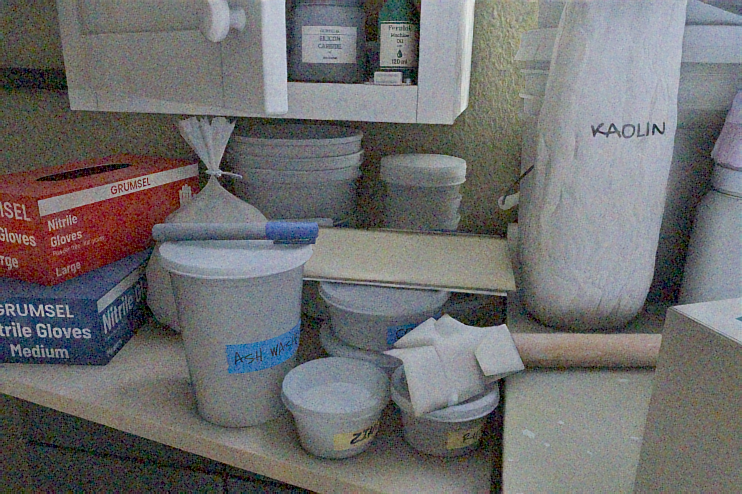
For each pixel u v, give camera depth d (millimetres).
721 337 236
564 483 352
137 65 532
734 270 512
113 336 592
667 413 267
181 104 676
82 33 625
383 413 507
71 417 734
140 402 517
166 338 635
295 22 689
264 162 764
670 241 599
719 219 516
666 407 267
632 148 502
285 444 464
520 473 360
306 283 678
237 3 399
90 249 624
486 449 462
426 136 916
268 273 433
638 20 472
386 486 420
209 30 383
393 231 684
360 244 631
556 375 474
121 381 550
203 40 441
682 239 598
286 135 923
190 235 470
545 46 614
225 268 422
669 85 495
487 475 433
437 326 472
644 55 479
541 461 371
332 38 679
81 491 769
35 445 764
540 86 645
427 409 421
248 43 399
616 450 383
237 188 815
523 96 679
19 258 590
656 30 477
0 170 1105
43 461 768
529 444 388
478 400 440
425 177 780
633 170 507
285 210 782
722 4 301
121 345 611
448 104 613
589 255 524
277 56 396
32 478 782
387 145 933
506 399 440
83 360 576
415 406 418
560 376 473
